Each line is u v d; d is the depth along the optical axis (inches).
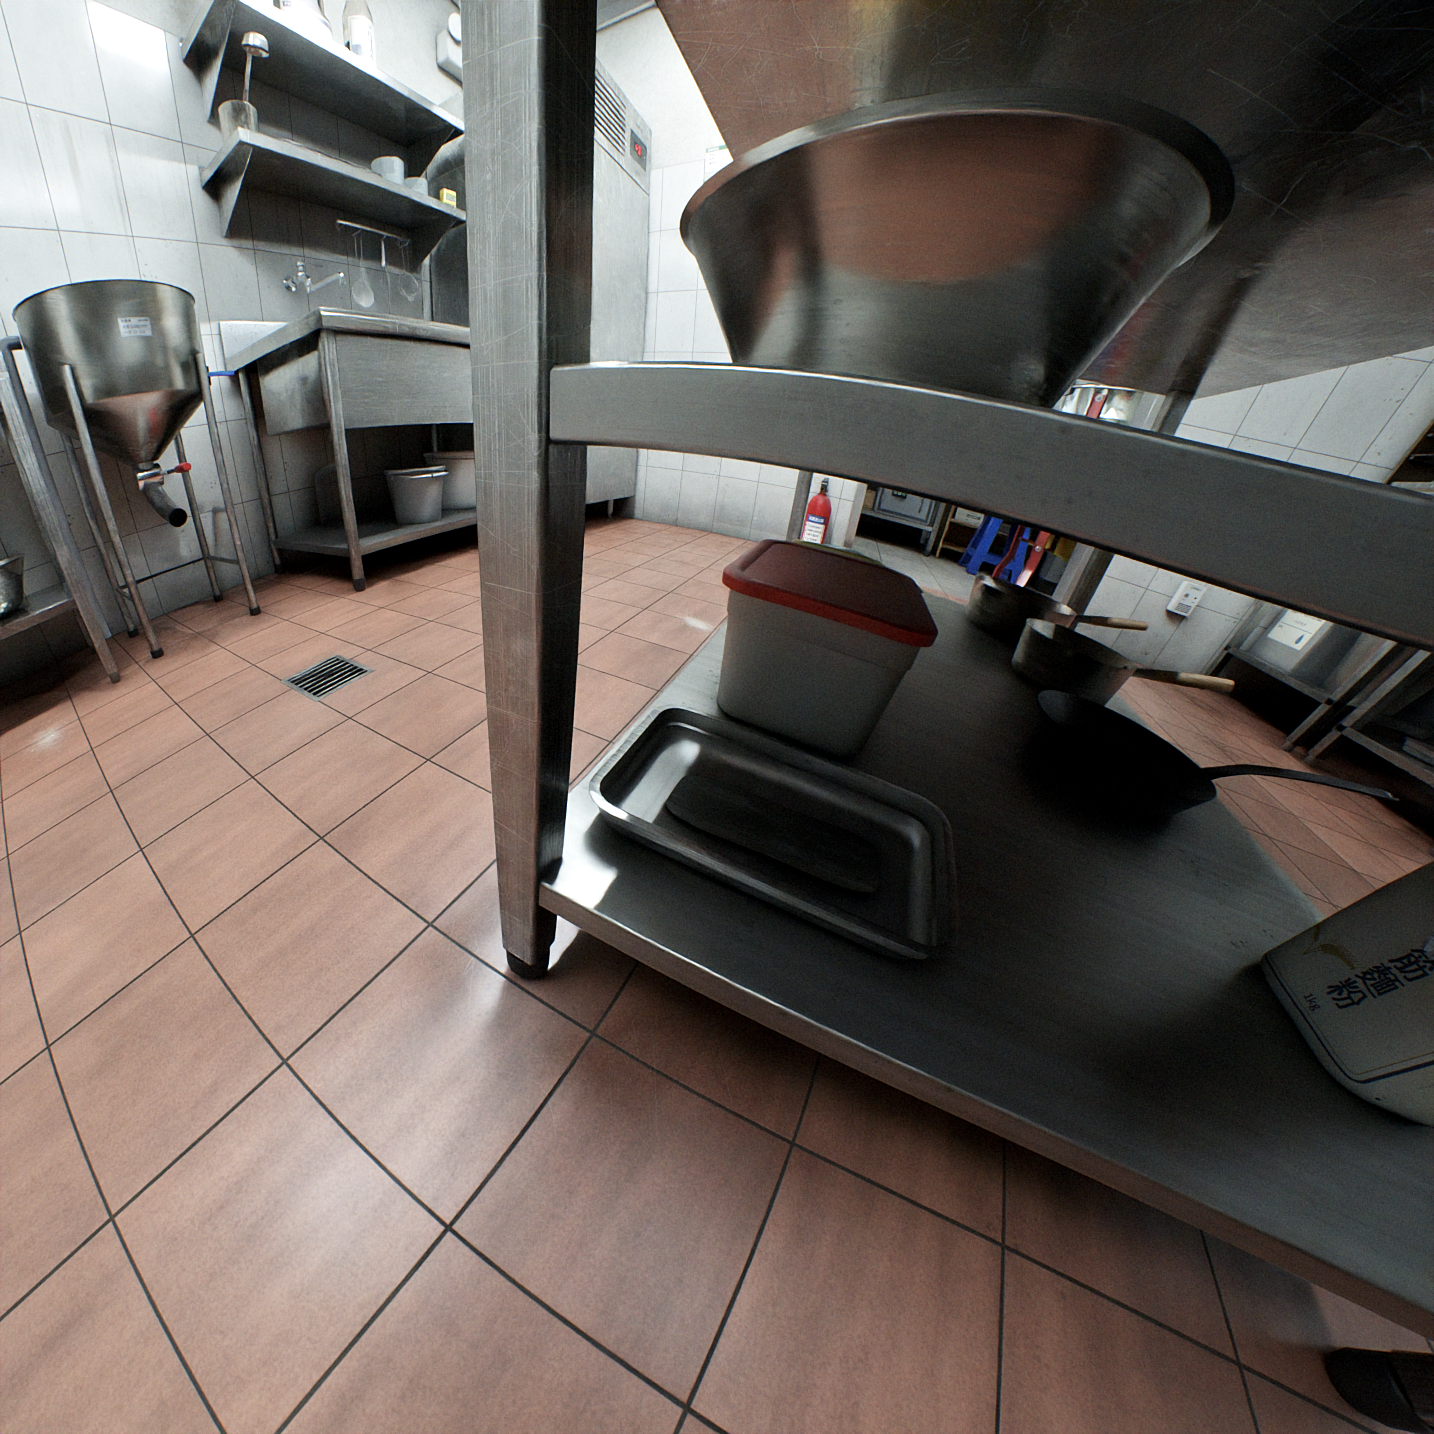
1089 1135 5.28
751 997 9.44
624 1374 6.72
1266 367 10.63
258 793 24.92
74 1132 10.20
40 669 42.20
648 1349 7.13
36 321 22.01
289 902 19.12
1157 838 11.34
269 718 31.31
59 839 21.20
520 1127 12.23
